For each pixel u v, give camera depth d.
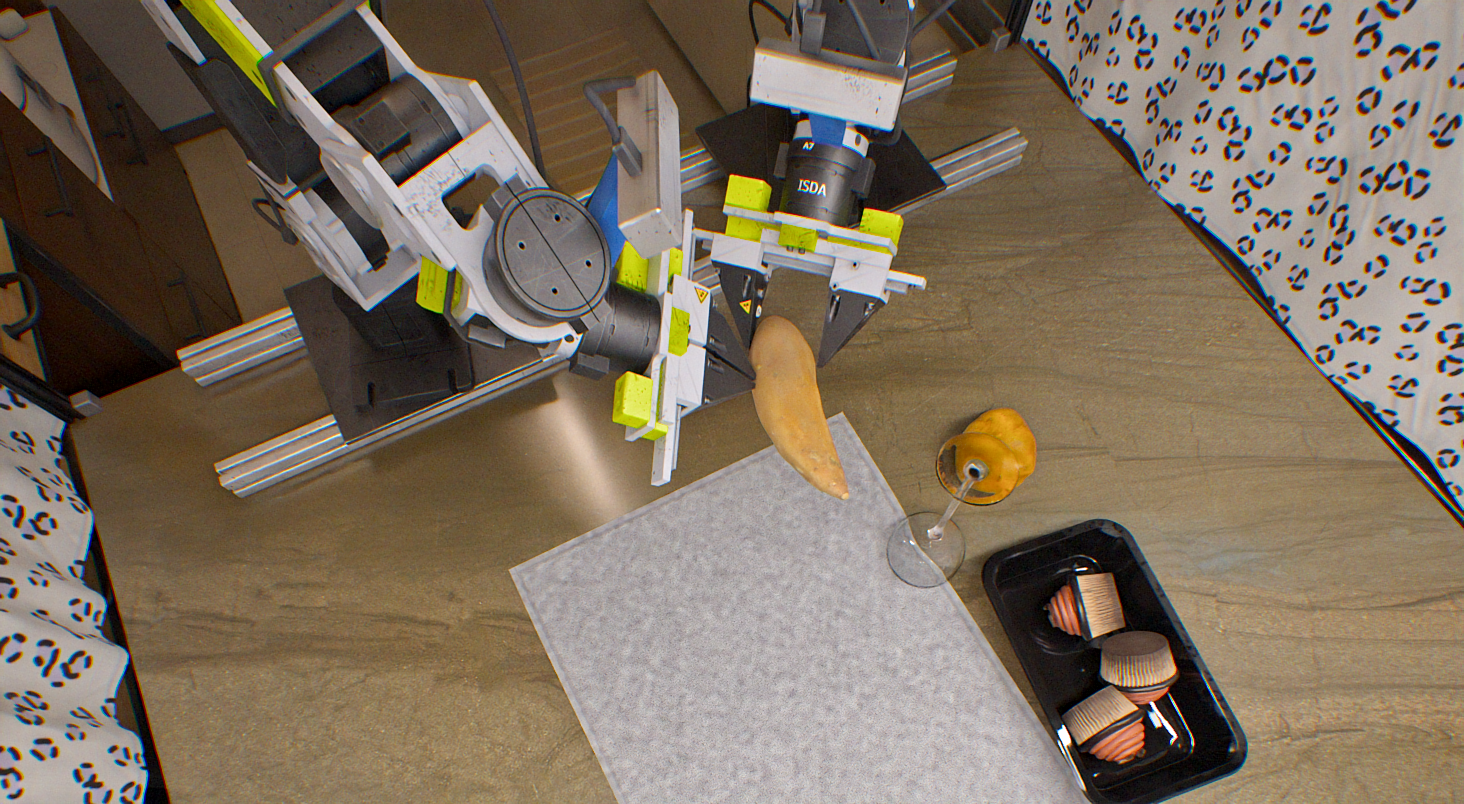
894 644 0.670
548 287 0.351
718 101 1.973
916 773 0.634
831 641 0.671
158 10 0.421
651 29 2.197
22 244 1.007
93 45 1.788
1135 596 0.654
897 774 0.634
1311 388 0.757
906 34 0.406
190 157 2.050
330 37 0.358
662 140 0.340
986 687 0.657
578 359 0.450
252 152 0.505
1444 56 0.582
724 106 1.953
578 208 0.349
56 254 1.118
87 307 1.119
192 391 0.765
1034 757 0.637
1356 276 0.696
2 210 1.036
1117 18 0.788
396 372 0.716
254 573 0.701
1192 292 0.796
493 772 0.640
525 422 0.751
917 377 0.765
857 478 0.724
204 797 0.636
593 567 0.696
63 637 0.612
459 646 0.677
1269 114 0.707
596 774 0.639
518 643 0.677
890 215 0.521
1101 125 0.917
